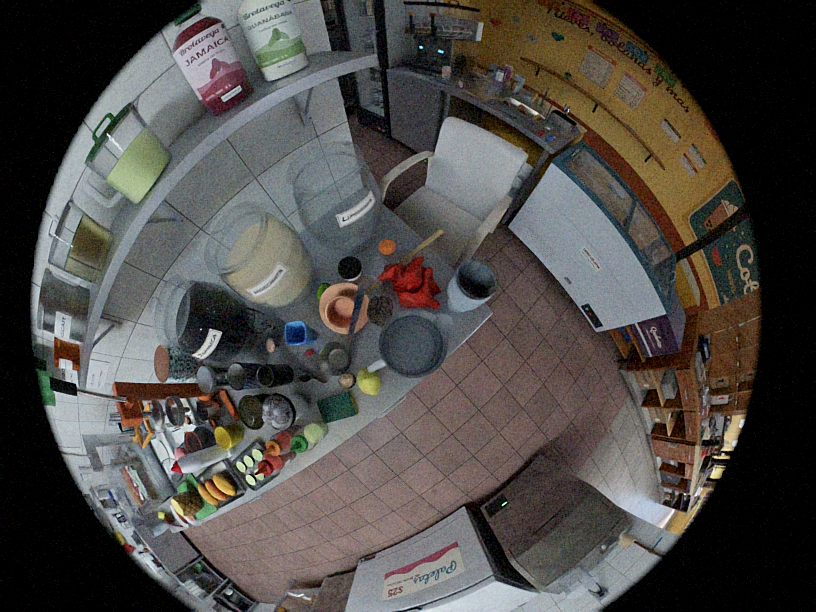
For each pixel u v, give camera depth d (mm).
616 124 1011
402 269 599
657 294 689
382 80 1262
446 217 1319
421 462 1323
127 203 168
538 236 1403
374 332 642
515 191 1519
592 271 1133
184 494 410
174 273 423
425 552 881
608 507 430
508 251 1652
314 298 672
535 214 1287
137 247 270
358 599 537
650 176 1049
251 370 541
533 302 1549
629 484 984
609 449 1181
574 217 1015
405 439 1369
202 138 166
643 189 1259
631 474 1023
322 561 1055
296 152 464
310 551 1090
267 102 188
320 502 1249
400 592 550
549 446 1279
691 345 571
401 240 705
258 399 536
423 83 1069
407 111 1437
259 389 611
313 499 1255
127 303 309
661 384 887
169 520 350
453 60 897
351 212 470
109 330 250
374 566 904
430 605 377
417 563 795
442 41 756
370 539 1149
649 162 943
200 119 198
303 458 558
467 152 1059
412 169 1881
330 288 606
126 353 362
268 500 1235
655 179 1002
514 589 341
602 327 1295
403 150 1957
